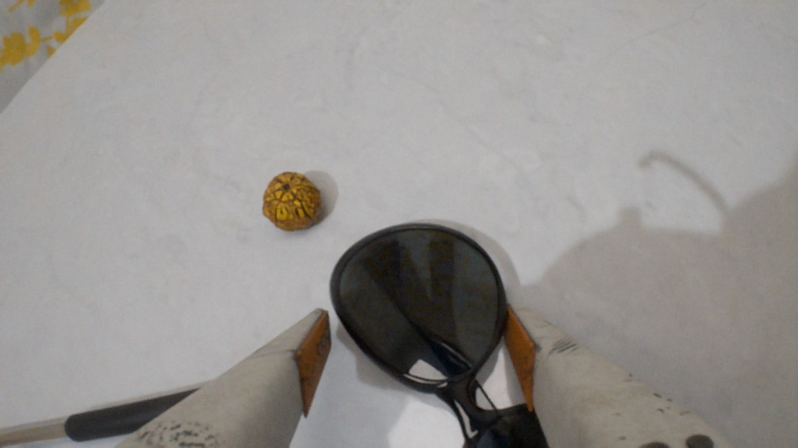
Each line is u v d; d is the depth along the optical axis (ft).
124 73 0.895
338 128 0.749
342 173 0.715
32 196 0.806
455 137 0.712
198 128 0.796
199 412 0.305
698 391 0.519
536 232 0.635
